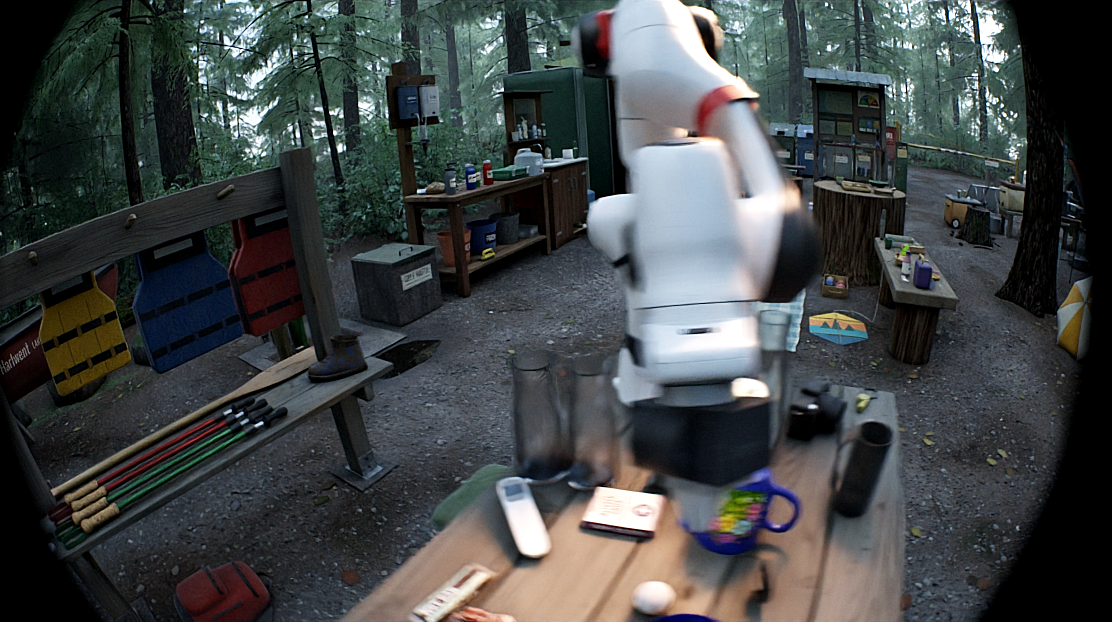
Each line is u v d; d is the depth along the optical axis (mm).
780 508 620
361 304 3632
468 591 528
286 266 1675
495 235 4402
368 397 1594
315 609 1228
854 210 3437
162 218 1179
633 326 897
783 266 392
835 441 738
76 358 964
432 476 1925
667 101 499
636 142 766
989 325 2520
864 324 2860
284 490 1797
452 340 3199
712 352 282
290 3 7221
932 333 2188
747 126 452
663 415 341
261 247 1580
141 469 988
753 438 318
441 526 1096
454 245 3827
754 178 446
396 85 3646
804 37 20891
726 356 279
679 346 293
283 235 1658
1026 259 2613
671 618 370
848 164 9263
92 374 1011
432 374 2783
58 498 866
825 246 3778
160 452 1094
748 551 556
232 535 1498
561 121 5921
